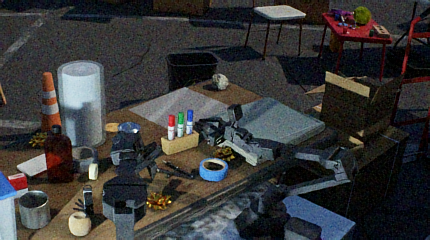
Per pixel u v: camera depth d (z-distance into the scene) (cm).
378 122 295.4
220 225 183.1
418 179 338.8
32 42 522.1
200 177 192.5
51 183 183.2
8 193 139.0
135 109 236.5
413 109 434.2
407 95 459.2
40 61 478.0
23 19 589.6
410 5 762.9
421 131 399.6
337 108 289.9
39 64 471.6
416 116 422.6
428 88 477.8
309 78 476.4
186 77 389.0
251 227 179.3
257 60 507.2
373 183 291.7
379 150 286.5
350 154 159.0
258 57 514.5
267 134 216.2
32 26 567.5
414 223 297.0
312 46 554.7
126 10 632.3
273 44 551.3
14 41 523.5
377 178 293.9
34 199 166.4
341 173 154.2
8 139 352.8
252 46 541.5
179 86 391.5
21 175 172.4
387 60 517.5
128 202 117.1
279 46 547.0
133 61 487.4
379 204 312.2
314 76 481.5
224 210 190.7
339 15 489.6
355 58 532.4
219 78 257.6
